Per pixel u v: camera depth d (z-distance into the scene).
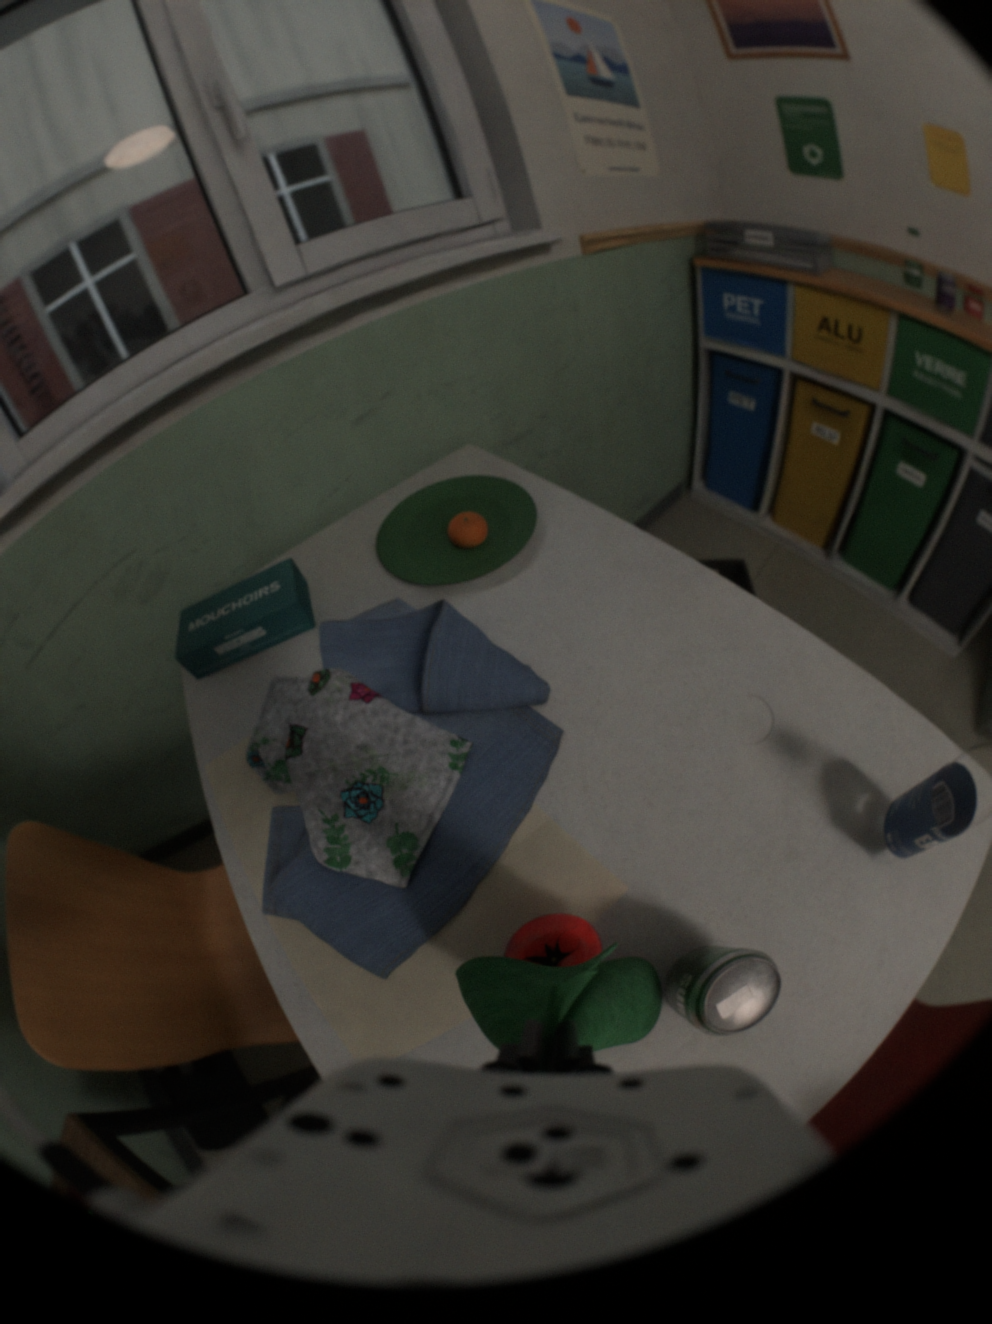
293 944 0.288
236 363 0.611
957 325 0.336
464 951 0.261
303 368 0.672
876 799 0.200
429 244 0.723
